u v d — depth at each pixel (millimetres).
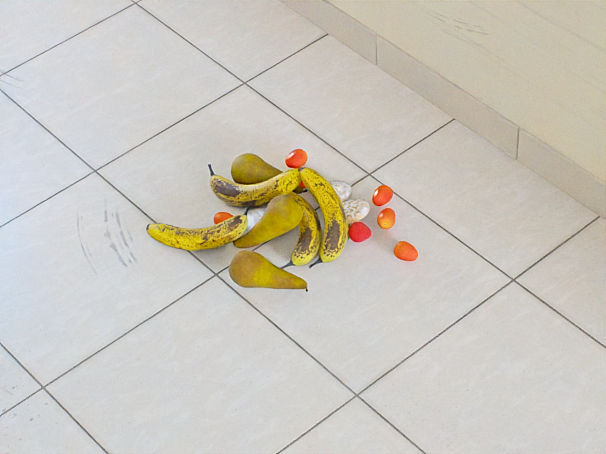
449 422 2303
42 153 2773
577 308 2450
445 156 2716
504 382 2351
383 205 2636
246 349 2423
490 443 2272
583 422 2291
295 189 2640
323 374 2379
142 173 2723
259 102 2844
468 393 2340
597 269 2507
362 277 2520
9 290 2537
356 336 2431
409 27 2762
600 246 2543
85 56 2965
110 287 2531
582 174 2569
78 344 2447
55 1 3095
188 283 2529
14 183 2720
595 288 2478
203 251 2579
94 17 3051
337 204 2555
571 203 2618
